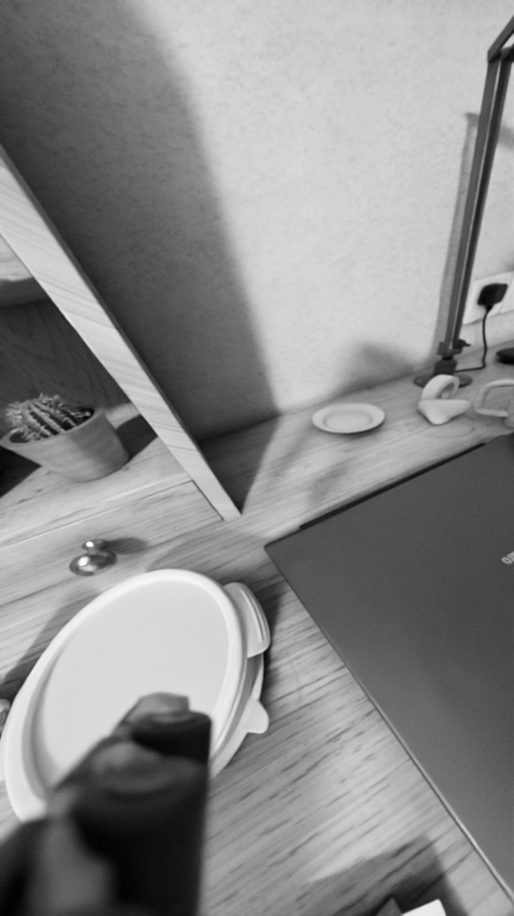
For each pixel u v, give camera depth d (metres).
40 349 0.288
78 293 0.128
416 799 0.126
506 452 0.280
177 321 0.332
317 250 0.339
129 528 0.249
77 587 0.257
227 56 0.221
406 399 0.449
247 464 0.376
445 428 0.362
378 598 0.185
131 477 0.239
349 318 0.417
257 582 0.228
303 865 0.117
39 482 0.261
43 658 0.167
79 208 0.245
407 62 0.262
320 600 0.190
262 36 0.221
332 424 0.416
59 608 0.242
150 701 0.061
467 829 0.108
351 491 0.297
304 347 0.421
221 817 0.131
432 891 0.107
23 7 0.179
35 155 0.218
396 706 0.140
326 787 0.133
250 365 0.407
